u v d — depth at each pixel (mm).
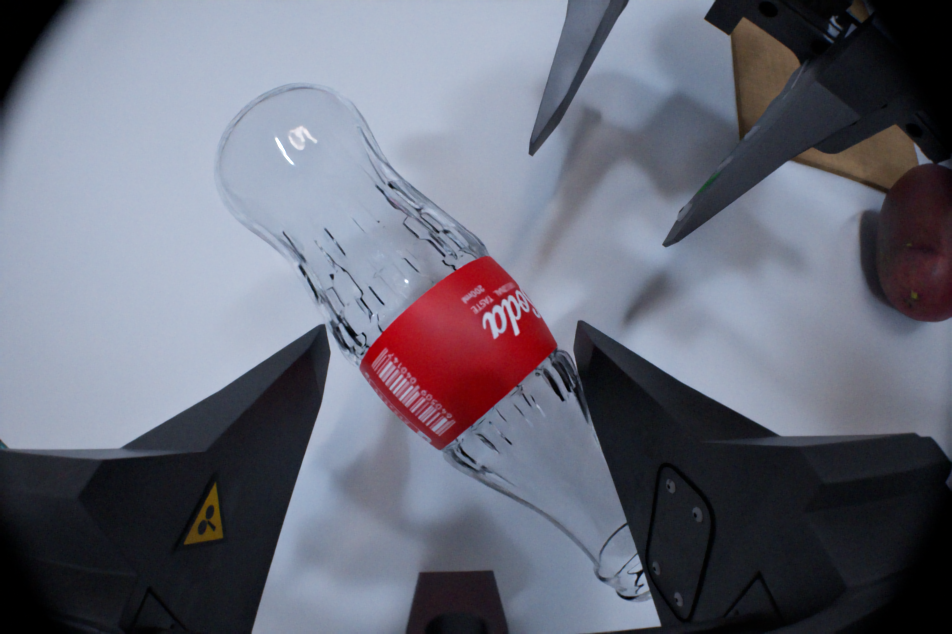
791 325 220
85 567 55
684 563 79
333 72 239
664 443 84
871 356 219
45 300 197
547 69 249
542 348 113
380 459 191
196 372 195
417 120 235
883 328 224
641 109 247
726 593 67
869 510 51
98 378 190
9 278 198
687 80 256
